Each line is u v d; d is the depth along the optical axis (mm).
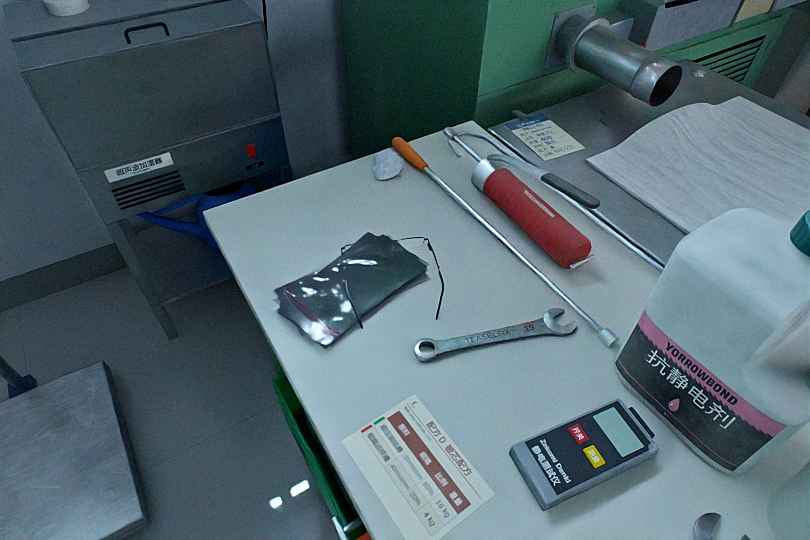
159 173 1295
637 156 1010
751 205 917
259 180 1863
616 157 1010
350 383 649
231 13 1210
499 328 702
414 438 601
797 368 506
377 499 555
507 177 847
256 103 1314
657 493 563
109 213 1292
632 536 533
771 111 1150
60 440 1359
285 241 820
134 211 1324
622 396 643
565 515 546
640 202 929
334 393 640
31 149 1481
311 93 1843
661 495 562
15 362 1610
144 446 1434
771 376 497
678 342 544
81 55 1055
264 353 1645
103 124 1153
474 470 577
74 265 1774
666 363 570
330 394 639
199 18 1188
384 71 1532
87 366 1513
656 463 586
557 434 579
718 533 537
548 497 533
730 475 578
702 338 516
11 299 1731
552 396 641
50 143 1497
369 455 586
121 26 1152
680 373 559
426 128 1448
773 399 487
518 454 565
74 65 1053
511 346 691
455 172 949
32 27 1128
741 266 470
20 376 1480
